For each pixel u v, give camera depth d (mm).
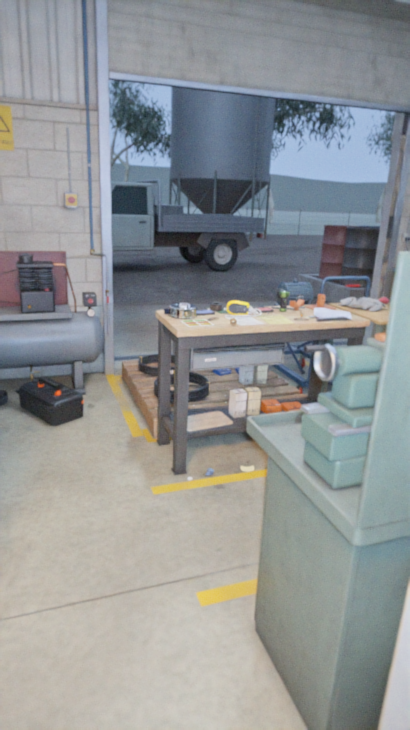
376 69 4202
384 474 1021
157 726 1424
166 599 1878
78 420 3354
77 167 3743
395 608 1270
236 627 1766
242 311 2798
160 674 1580
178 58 3677
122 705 1479
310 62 4005
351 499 1218
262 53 3858
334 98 4164
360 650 1276
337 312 2991
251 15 3770
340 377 1257
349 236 7468
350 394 1224
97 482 2632
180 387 2575
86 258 3970
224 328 2534
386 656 1322
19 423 3278
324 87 4108
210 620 1791
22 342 3558
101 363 4280
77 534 2221
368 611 1238
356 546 1149
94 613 1803
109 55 3521
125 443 3063
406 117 4514
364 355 1214
